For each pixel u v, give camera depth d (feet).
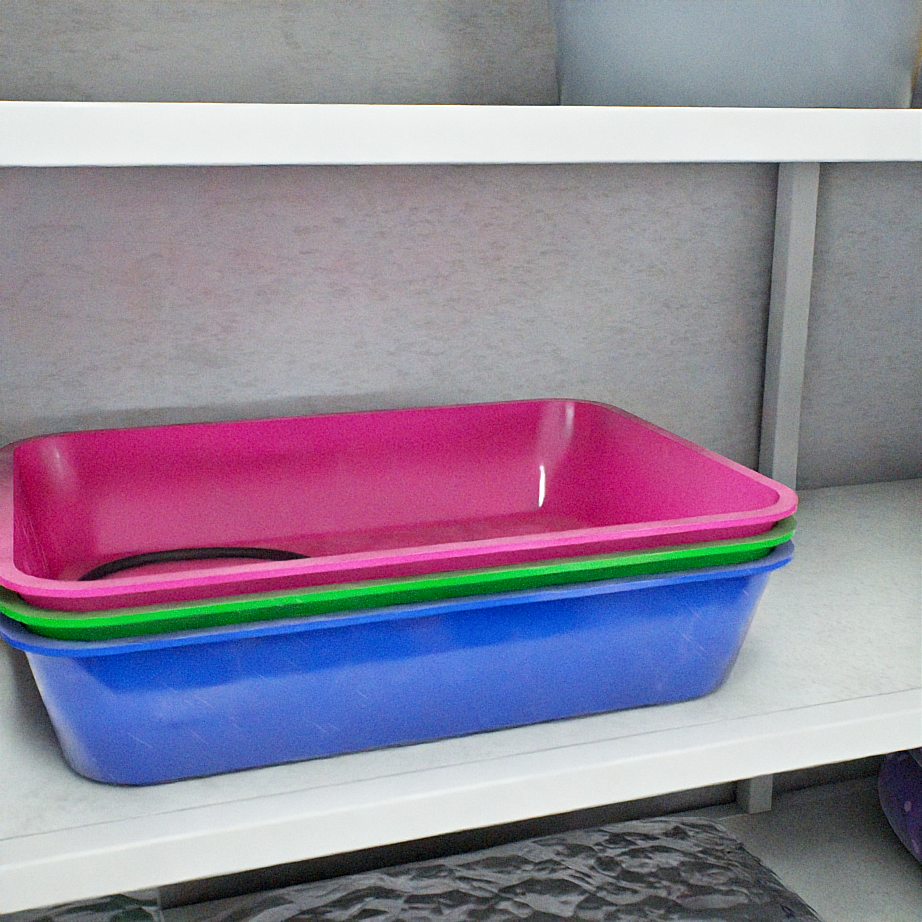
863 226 3.662
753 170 3.501
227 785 2.073
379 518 3.012
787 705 2.366
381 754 2.177
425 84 3.144
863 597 2.910
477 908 3.064
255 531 2.919
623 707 2.322
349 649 2.060
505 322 3.372
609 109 1.860
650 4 2.213
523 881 3.174
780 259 3.503
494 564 2.102
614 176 3.370
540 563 2.111
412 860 3.696
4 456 2.591
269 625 1.969
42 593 1.861
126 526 2.825
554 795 2.130
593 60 2.342
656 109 1.885
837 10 2.166
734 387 3.654
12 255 2.929
